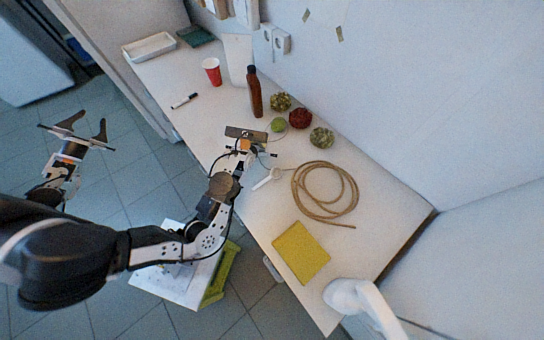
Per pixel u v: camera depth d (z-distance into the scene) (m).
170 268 0.819
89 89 2.294
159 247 0.371
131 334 1.150
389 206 0.619
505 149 0.399
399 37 0.433
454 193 0.541
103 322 1.181
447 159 0.503
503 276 0.266
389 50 0.465
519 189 0.396
